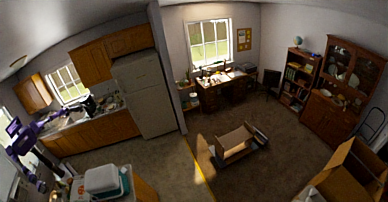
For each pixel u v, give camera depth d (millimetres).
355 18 850
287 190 1382
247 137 1925
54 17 476
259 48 3455
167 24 2347
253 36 3176
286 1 1783
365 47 847
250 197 1475
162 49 1724
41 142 1763
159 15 1475
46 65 1676
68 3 419
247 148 2083
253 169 1843
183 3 2224
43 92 1712
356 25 887
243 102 3287
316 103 1885
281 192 1392
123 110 2263
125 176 1105
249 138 1907
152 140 2667
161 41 1663
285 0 1669
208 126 2815
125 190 947
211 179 1847
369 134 967
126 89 1928
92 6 697
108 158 2320
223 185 1730
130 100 2043
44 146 1829
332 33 1401
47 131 1841
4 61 396
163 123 2533
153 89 2104
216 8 2485
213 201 1537
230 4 2524
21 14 187
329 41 1350
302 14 1832
